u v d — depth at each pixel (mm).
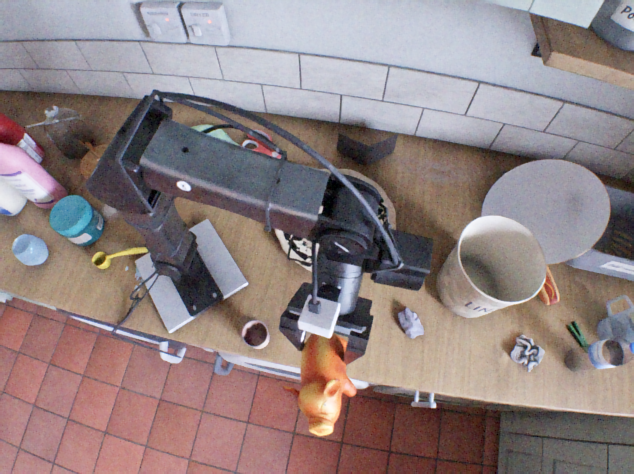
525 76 675
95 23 743
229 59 784
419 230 778
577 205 688
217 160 322
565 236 676
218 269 724
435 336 676
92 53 819
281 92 851
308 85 815
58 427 1351
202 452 1337
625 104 659
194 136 323
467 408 1416
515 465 1122
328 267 415
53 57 845
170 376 1468
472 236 657
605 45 416
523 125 781
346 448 1353
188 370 1481
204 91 892
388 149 847
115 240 763
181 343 1106
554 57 406
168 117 327
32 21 748
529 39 601
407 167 854
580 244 641
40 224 781
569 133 765
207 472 1304
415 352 663
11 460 1275
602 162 815
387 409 1419
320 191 330
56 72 898
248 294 712
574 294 712
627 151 760
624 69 394
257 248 757
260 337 668
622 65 398
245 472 1309
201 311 675
